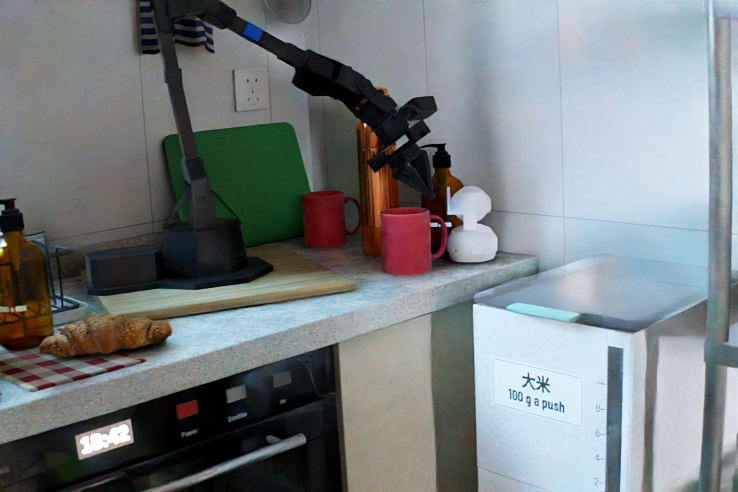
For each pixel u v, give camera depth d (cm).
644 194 142.1
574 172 151.1
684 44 132.5
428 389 145.7
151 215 173.3
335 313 128.1
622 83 141.5
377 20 177.9
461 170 168.9
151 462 111.2
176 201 171.8
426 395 145.6
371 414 137.4
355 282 146.3
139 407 109.4
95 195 164.6
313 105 195.8
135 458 109.5
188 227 145.8
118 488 108.2
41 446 100.6
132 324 113.0
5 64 149.8
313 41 192.4
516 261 155.2
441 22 166.3
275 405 124.2
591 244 151.0
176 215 177.2
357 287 142.8
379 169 157.6
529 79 154.4
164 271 149.4
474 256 154.3
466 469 154.6
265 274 147.4
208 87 179.3
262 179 185.3
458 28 163.7
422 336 143.5
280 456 139.7
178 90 141.7
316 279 141.9
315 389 128.9
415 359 142.9
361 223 167.0
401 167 151.3
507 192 162.0
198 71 177.2
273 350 120.3
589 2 143.2
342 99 152.7
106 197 166.2
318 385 129.3
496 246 156.5
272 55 189.2
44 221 158.1
